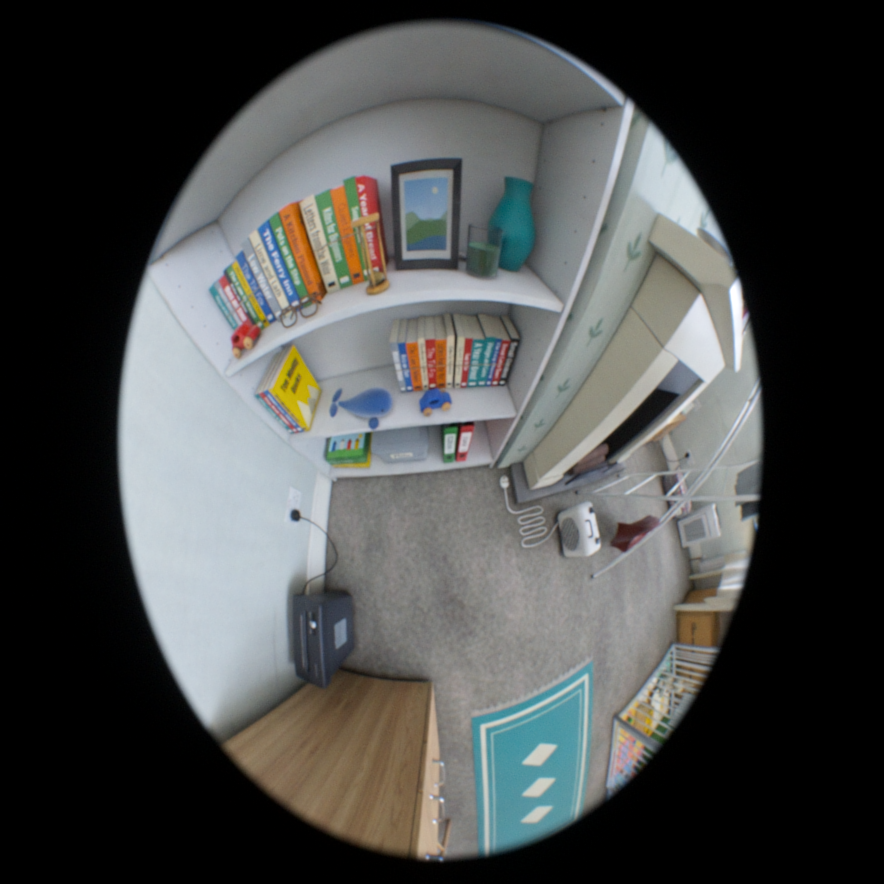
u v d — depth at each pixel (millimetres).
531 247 281
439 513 917
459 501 942
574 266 227
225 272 150
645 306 184
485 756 316
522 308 474
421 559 819
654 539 673
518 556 805
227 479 295
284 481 588
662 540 645
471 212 324
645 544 682
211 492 226
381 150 182
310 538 710
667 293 117
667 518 284
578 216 168
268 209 171
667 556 573
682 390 298
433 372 600
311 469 806
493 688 516
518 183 191
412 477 1002
